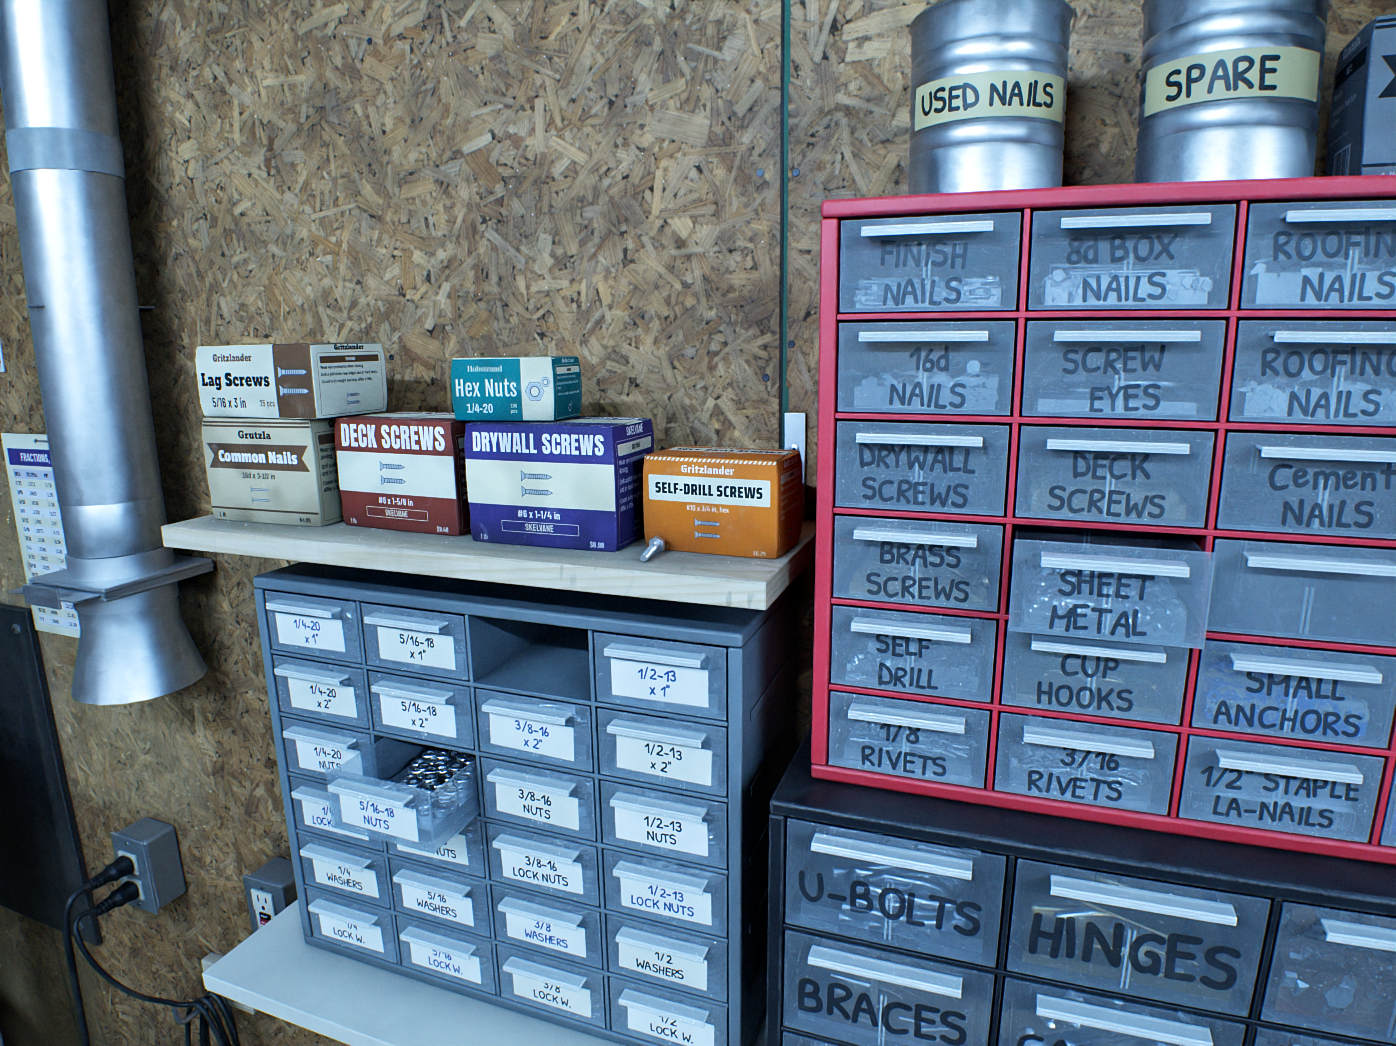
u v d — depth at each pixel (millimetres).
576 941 695
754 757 635
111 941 1249
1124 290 465
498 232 770
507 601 663
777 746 696
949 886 593
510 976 757
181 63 861
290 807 786
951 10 492
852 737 588
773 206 679
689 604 651
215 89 852
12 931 1361
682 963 661
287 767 779
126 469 888
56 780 1190
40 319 834
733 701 596
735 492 584
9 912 1350
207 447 729
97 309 846
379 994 758
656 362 741
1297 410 448
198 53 851
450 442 651
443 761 756
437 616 805
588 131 720
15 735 1206
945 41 498
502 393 631
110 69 842
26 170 801
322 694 741
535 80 728
